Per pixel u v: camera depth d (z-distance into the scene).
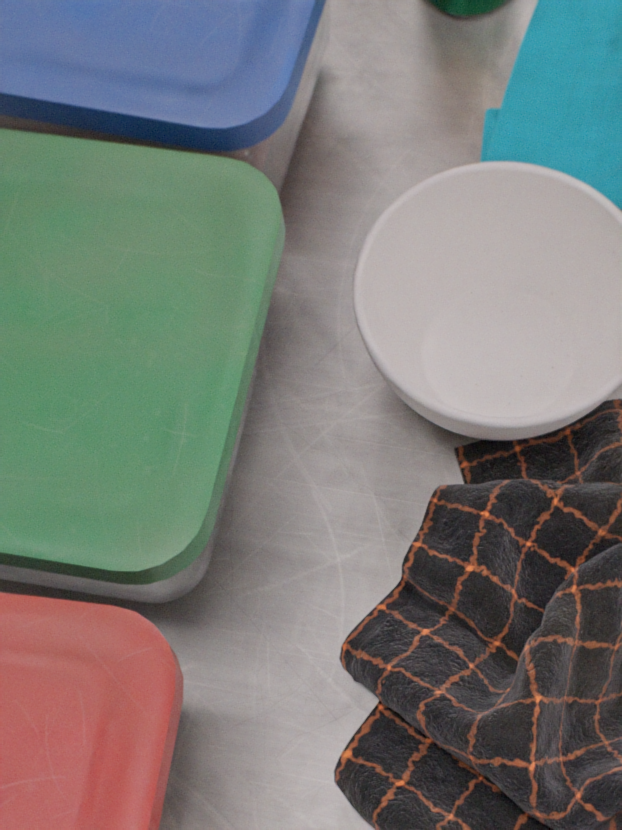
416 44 0.702
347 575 0.604
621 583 0.550
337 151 0.682
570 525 0.586
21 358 0.513
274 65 0.549
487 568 0.575
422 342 0.630
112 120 0.553
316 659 0.591
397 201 0.589
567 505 0.582
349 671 0.580
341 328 0.647
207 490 0.487
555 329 0.630
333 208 0.671
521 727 0.527
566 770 0.550
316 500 0.617
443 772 0.562
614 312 0.601
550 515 0.586
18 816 0.453
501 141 0.676
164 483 0.491
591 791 0.532
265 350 0.645
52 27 0.567
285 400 0.635
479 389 0.621
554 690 0.537
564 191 0.594
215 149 0.556
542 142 0.675
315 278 0.657
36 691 0.468
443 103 0.689
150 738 0.455
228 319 0.509
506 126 0.679
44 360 0.513
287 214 0.671
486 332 0.631
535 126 0.678
